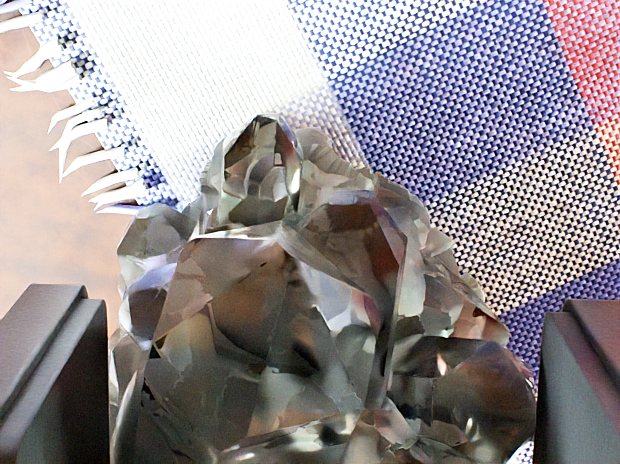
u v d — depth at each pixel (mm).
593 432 98
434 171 145
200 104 139
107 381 122
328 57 138
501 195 147
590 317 113
